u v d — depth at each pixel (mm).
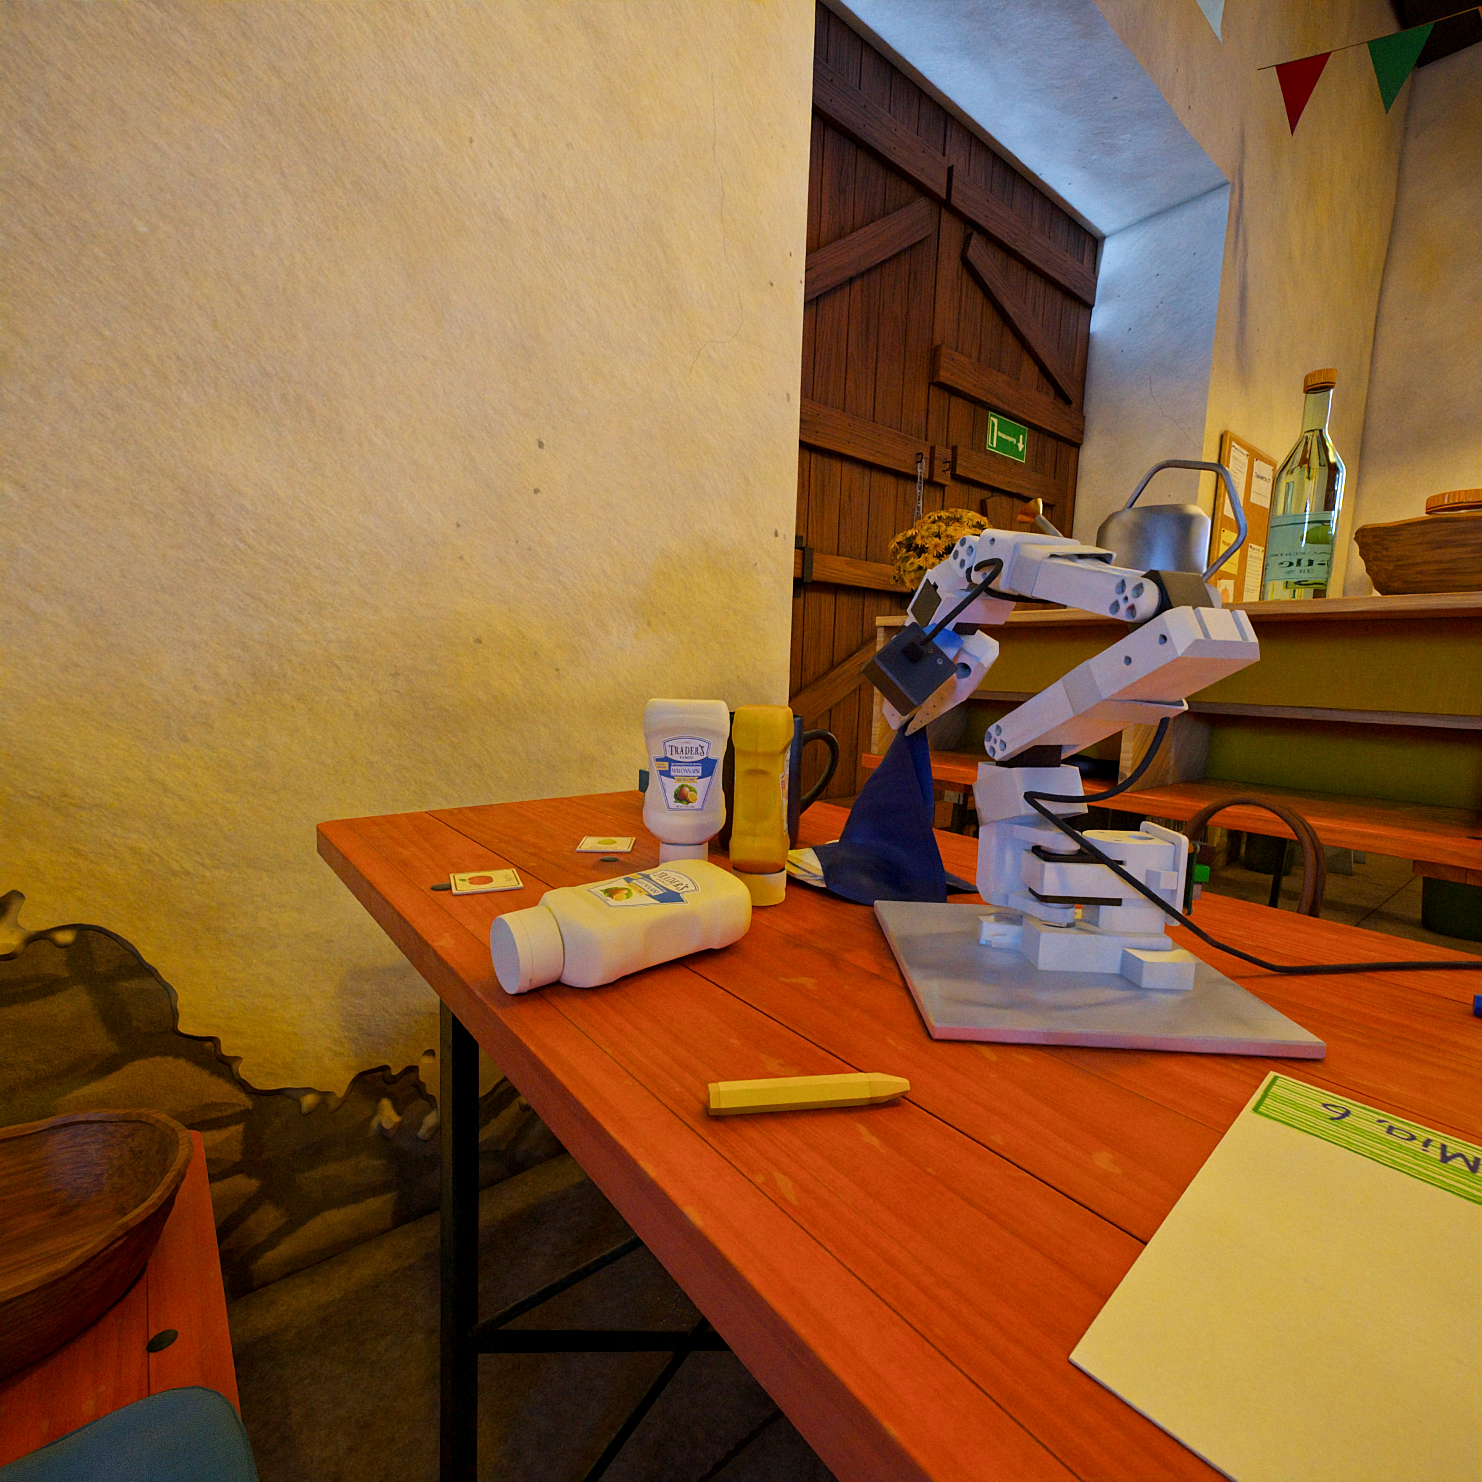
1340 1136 287
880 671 452
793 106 1495
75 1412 455
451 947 443
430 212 1090
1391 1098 317
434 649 1154
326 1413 923
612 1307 1077
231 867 1015
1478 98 4069
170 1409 436
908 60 2382
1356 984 434
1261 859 3598
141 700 936
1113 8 2228
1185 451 3085
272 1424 909
